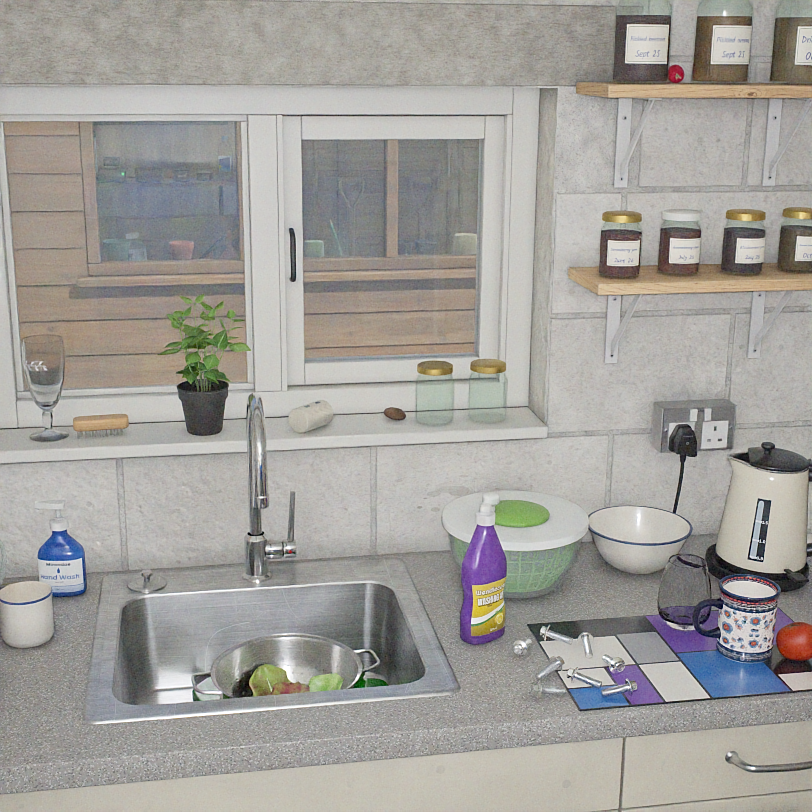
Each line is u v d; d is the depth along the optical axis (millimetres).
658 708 1765
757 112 2200
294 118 2192
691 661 1896
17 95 2078
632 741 1815
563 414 2290
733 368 2326
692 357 2305
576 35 2107
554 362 2259
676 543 2171
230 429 2231
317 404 2231
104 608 2056
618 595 2131
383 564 2246
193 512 2213
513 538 2052
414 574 2210
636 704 1770
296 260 2260
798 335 2332
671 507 2381
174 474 2188
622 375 2290
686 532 2235
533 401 2359
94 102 2102
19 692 1794
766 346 2326
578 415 2296
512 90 2223
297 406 2309
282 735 1687
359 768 1746
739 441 2369
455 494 2294
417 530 2300
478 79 2097
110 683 1816
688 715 1773
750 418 2360
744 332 2310
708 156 2206
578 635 1978
